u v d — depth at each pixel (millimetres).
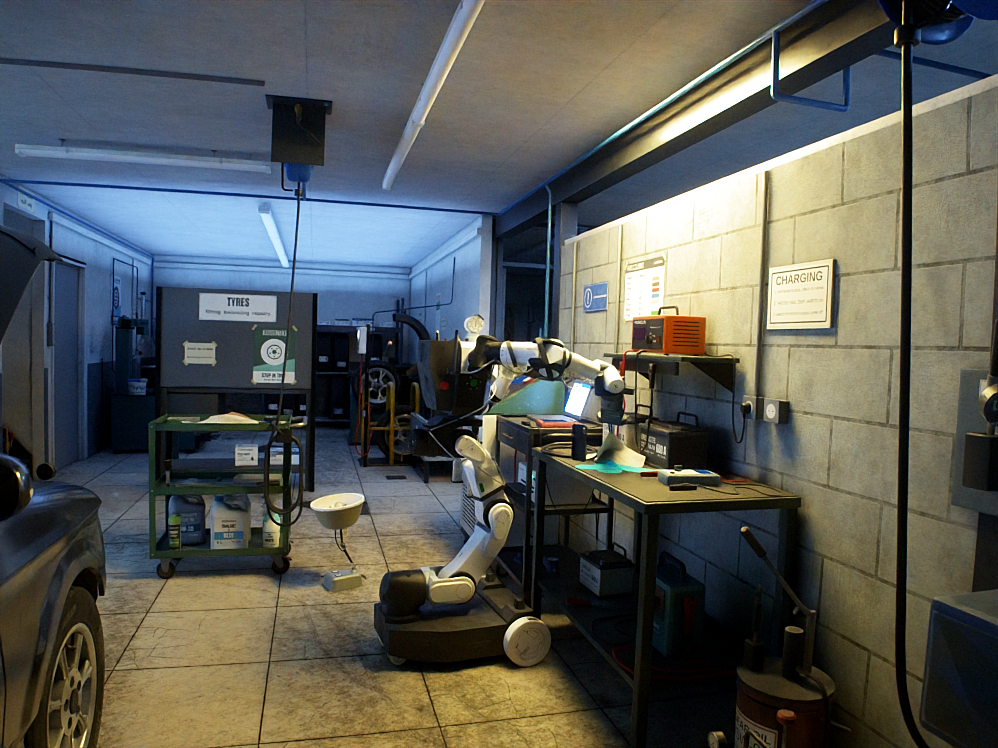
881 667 1913
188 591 3465
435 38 2599
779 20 2334
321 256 9602
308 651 2852
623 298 3649
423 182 5000
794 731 1873
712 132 3001
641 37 2528
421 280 9663
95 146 4168
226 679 2575
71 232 6434
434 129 3740
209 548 3772
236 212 6366
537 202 5042
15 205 5165
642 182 4778
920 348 1818
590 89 3076
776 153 3934
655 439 2711
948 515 1720
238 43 2668
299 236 7782
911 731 1461
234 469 5769
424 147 4095
